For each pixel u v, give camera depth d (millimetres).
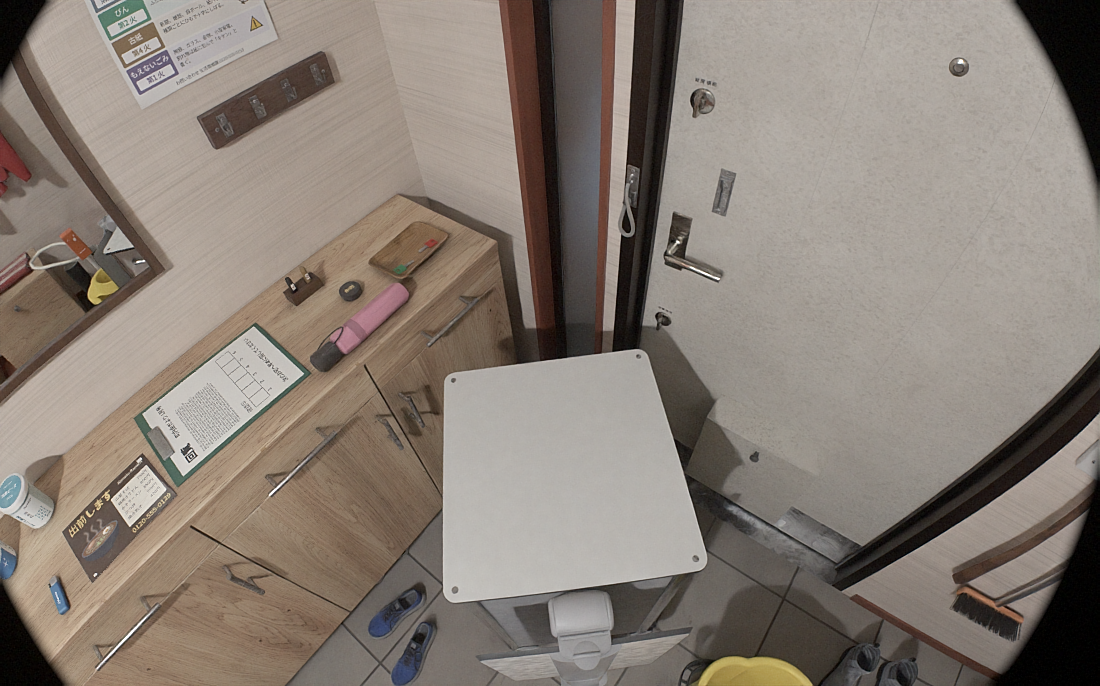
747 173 883
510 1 859
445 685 1428
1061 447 710
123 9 700
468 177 1292
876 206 770
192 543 859
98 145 772
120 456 917
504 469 928
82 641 722
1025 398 786
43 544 802
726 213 967
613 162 965
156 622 855
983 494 890
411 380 1194
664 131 909
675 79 844
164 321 1010
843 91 691
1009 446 842
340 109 1130
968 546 1002
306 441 996
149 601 824
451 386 1053
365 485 1233
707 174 937
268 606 1121
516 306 1586
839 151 753
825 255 889
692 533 828
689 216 1029
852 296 906
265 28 908
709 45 772
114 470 898
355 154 1220
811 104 733
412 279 1158
